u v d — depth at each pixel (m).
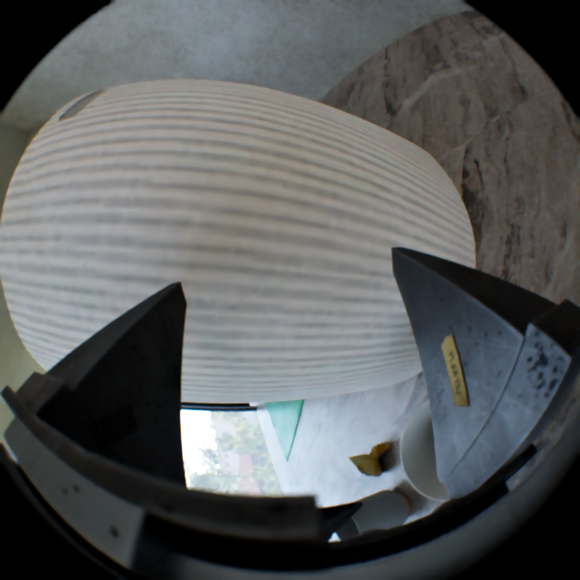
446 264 0.066
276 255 0.118
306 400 0.544
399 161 0.153
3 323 0.460
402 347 0.181
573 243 0.062
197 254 0.106
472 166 0.168
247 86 0.135
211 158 0.101
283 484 0.641
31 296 0.077
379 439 0.281
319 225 0.121
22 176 0.054
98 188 0.082
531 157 0.089
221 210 0.105
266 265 0.118
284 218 0.115
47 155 0.062
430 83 0.184
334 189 0.123
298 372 0.160
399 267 0.089
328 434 0.422
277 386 0.169
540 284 0.104
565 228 0.070
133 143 0.086
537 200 0.097
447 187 0.180
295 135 0.119
